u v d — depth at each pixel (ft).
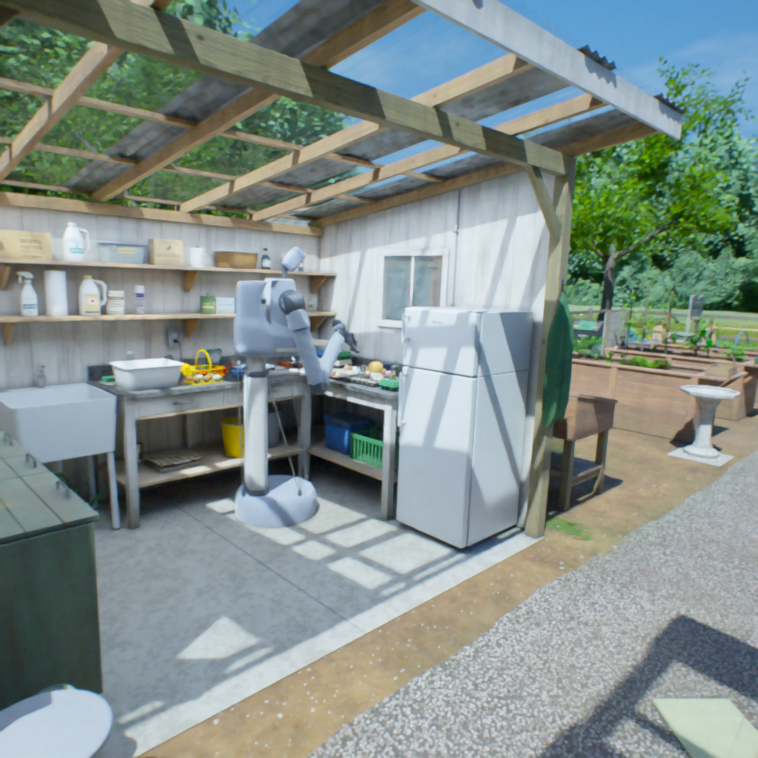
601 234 66.568
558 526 12.876
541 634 8.878
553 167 10.537
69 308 12.427
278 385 14.001
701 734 6.900
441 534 11.674
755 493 15.481
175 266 13.057
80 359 12.733
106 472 12.730
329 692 7.477
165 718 6.923
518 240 12.051
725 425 23.319
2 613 5.939
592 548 11.877
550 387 11.405
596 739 6.846
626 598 9.996
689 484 16.027
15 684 6.128
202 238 14.262
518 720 7.104
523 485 12.541
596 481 15.005
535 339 11.986
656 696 7.606
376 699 7.380
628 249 67.221
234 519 12.657
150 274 13.517
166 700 7.215
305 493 12.770
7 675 6.060
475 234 12.818
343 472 15.994
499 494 12.004
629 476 16.539
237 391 13.236
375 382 13.148
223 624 8.829
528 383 12.207
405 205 14.225
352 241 15.748
